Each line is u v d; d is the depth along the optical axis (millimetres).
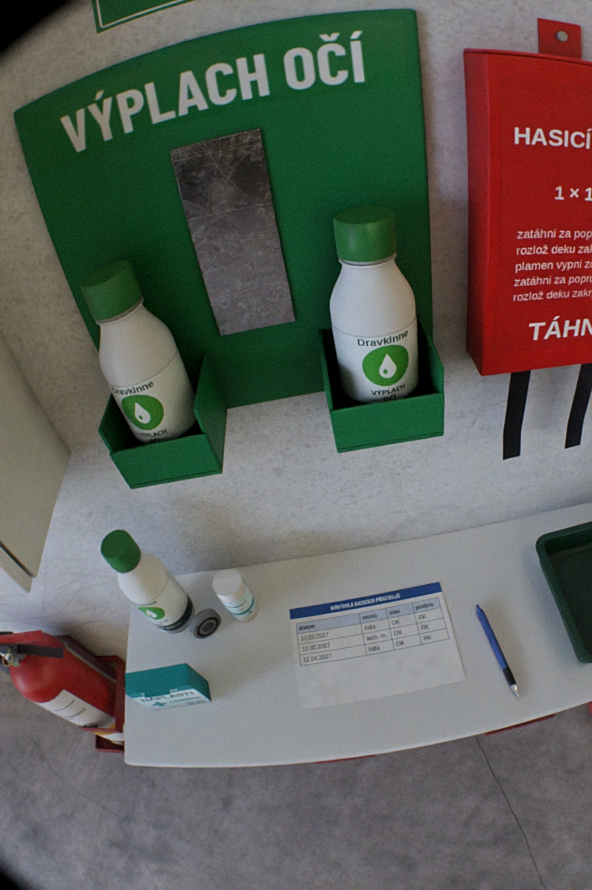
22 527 388
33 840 1022
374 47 262
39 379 429
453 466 626
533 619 624
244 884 1021
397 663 603
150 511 604
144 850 1075
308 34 248
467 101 304
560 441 622
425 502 671
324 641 632
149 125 278
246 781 1268
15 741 1295
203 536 657
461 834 1112
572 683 554
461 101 308
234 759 524
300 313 430
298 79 275
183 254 367
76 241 332
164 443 401
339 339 389
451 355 499
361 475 612
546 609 631
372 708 565
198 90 266
